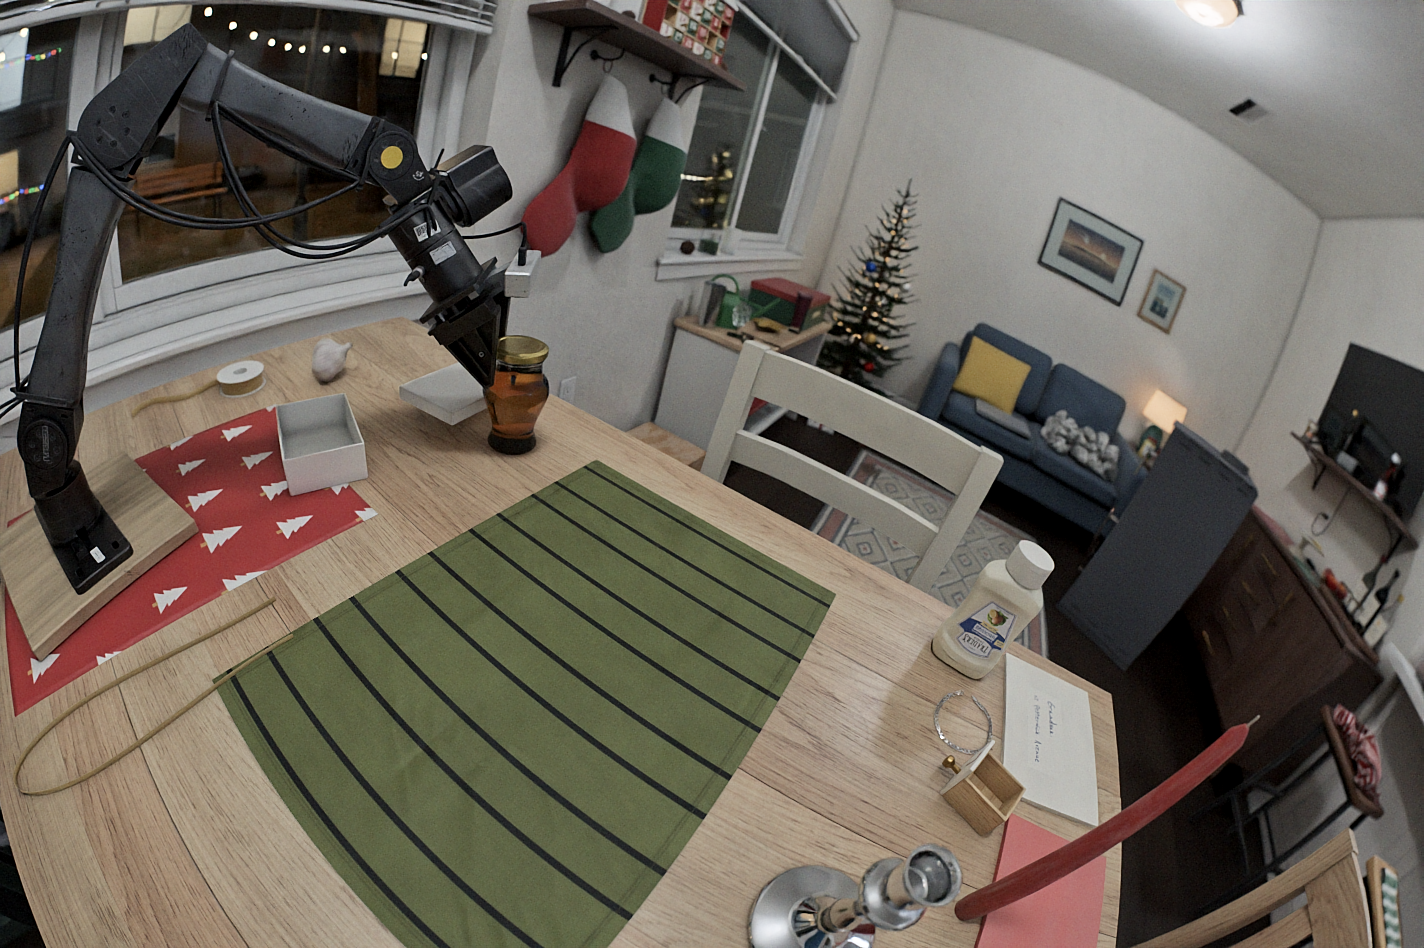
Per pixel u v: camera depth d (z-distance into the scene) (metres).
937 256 2.848
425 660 0.344
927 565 0.680
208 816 0.186
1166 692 1.405
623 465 0.629
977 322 2.859
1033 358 2.491
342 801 0.236
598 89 1.044
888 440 0.688
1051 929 0.207
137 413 0.466
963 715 0.395
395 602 0.380
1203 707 1.328
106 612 0.254
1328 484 1.049
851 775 0.334
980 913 0.216
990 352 2.528
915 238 2.881
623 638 0.410
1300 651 0.785
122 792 0.162
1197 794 0.950
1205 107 1.262
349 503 0.460
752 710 0.373
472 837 0.246
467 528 0.476
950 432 0.638
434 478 0.526
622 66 1.055
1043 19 1.551
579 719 0.338
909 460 0.681
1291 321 1.492
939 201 2.700
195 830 0.174
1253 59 0.655
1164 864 0.752
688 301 1.956
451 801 0.262
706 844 0.275
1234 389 1.914
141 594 0.285
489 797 0.272
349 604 0.363
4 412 0.191
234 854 0.176
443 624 0.376
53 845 0.097
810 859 0.273
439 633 0.368
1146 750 1.149
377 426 0.581
